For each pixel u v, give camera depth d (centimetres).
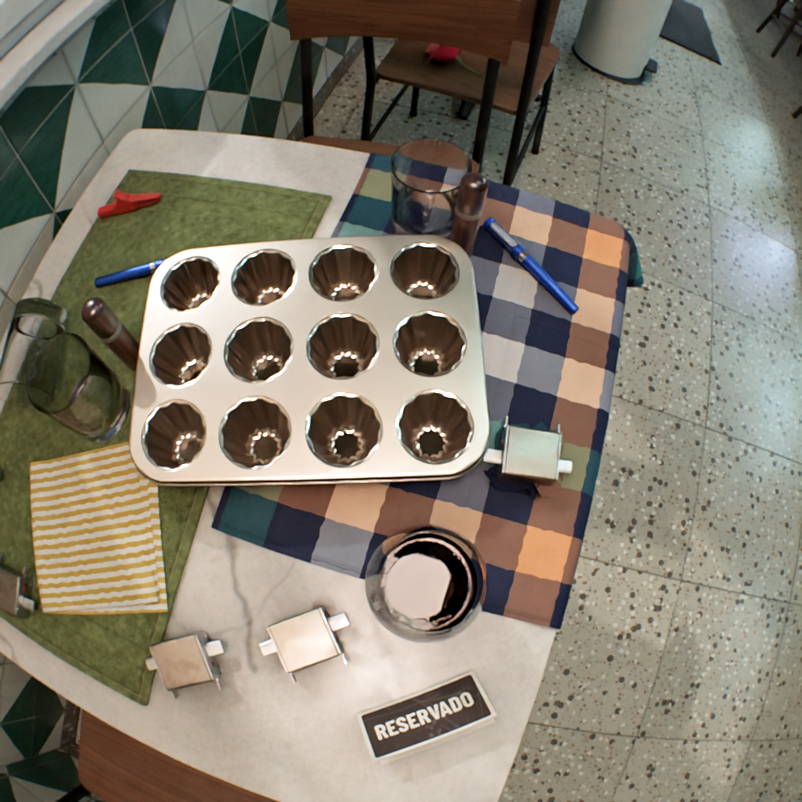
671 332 141.5
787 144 176.3
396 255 52.7
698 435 133.2
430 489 51.6
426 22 75.1
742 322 144.3
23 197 58.4
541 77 109.8
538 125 144.6
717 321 143.7
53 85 52.5
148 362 48.3
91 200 60.7
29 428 51.1
